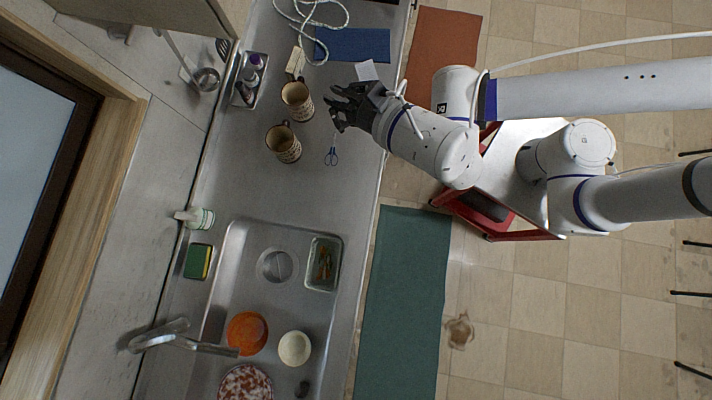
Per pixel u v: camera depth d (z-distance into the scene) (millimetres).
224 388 1246
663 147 2103
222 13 528
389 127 602
